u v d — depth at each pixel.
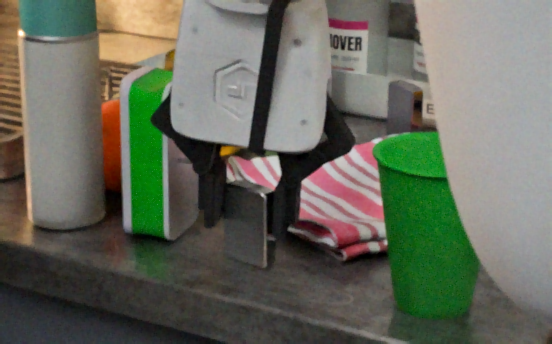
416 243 0.825
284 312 0.858
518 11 0.292
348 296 0.880
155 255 0.943
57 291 0.953
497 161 0.303
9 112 1.172
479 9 0.303
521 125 0.294
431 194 0.805
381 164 0.820
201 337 0.929
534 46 0.289
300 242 0.969
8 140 1.076
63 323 0.993
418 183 0.805
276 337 0.865
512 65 0.295
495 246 0.312
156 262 0.931
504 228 0.306
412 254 0.830
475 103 0.309
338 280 0.905
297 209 0.916
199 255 0.944
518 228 0.301
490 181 0.307
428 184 0.803
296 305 0.866
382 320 0.846
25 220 1.005
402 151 0.867
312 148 0.864
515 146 0.297
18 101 1.196
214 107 0.865
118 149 1.027
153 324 0.948
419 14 0.339
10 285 1.010
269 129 0.862
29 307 1.006
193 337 0.933
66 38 0.939
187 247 0.958
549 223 0.292
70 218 0.981
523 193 0.297
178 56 0.859
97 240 0.969
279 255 0.945
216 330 0.889
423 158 0.874
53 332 1.001
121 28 1.591
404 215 0.821
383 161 0.817
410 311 0.853
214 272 0.915
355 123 1.252
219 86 0.857
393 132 1.189
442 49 0.322
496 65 0.299
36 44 0.940
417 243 0.824
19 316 1.014
